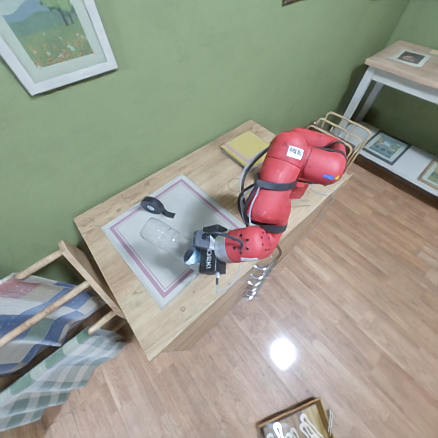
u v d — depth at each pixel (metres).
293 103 1.409
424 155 1.919
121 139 0.764
